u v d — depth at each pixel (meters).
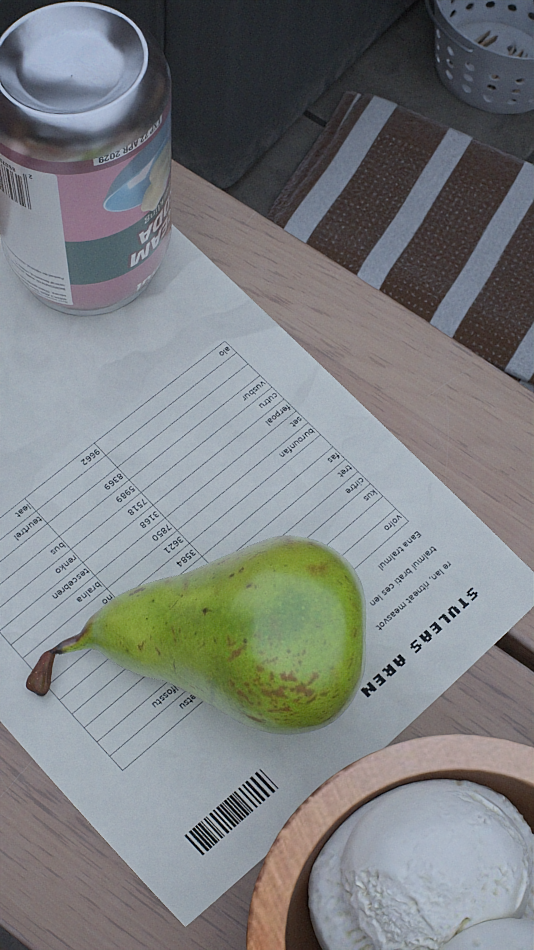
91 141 0.430
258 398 0.525
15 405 0.518
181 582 0.454
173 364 0.529
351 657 0.428
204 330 0.536
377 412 0.527
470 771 0.421
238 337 0.535
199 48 1.237
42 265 0.495
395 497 0.513
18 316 0.533
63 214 0.461
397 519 0.510
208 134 1.346
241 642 0.427
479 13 1.558
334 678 0.427
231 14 1.177
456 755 0.421
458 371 0.536
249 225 0.556
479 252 1.417
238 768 0.470
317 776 0.470
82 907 0.448
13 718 0.471
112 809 0.461
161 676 0.458
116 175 0.448
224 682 0.433
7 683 0.476
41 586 0.491
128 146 0.438
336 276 0.549
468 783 0.425
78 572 0.494
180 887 0.452
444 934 0.379
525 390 0.535
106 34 0.446
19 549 0.496
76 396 0.521
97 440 0.515
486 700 0.485
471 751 0.422
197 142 1.370
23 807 0.460
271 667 0.424
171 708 0.477
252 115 1.351
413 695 0.484
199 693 0.449
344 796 0.414
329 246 1.405
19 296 0.537
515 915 0.388
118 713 0.475
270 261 0.550
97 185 0.449
